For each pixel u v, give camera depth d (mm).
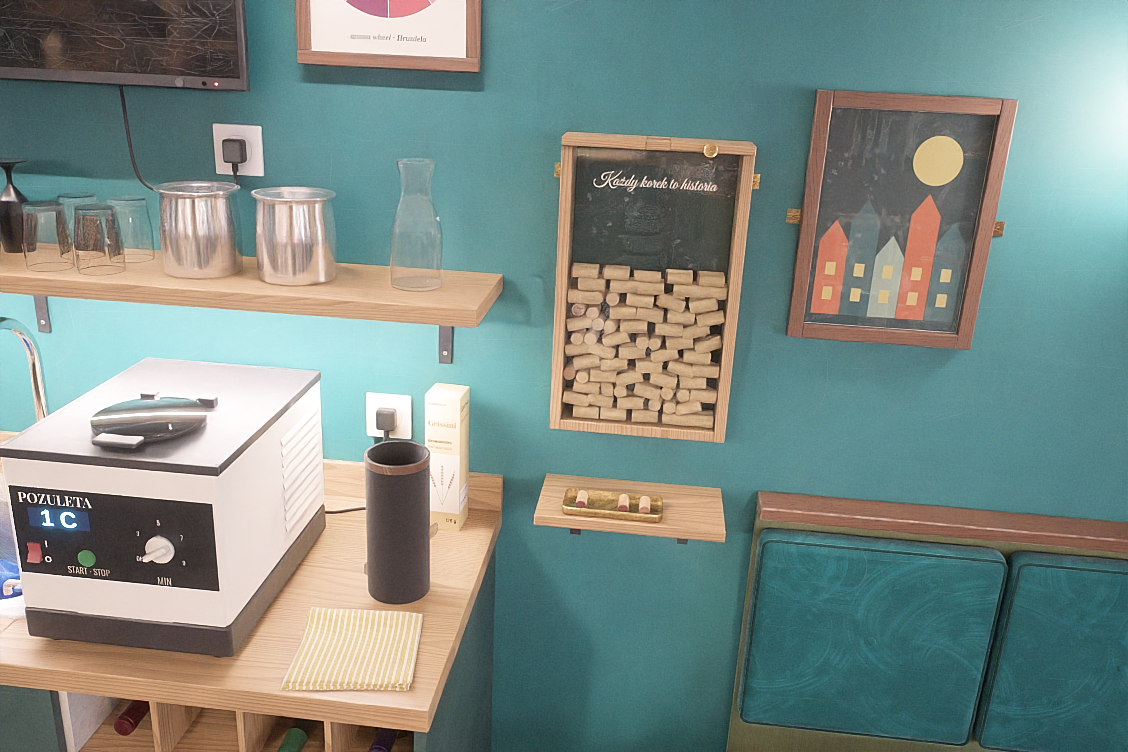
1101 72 1460
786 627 1723
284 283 1519
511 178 1611
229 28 1511
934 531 1650
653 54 1523
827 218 1565
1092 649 1670
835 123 1517
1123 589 1628
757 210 1583
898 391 1656
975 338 1612
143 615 1316
